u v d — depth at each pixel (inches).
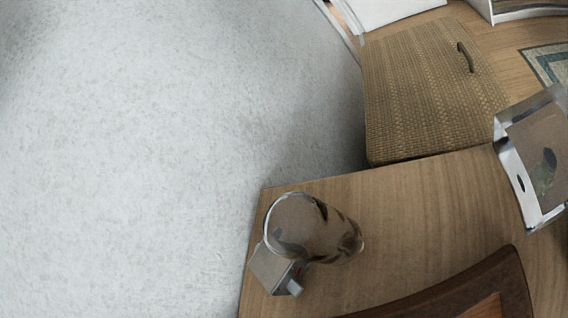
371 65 21.68
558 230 2.27
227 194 11.06
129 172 7.34
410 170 6.96
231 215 10.97
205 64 11.36
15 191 3.06
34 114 4.00
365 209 7.52
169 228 8.24
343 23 76.75
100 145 6.47
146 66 8.45
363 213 7.50
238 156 12.16
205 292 8.66
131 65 7.81
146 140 8.16
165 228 8.09
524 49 22.99
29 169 3.76
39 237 3.65
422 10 49.35
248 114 13.42
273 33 17.72
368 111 19.31
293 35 20.66
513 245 3.45
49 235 4.05
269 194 11.32
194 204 9.47
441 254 5.03
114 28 6.96
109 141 6.81
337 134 23.29
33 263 3.06
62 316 3.22
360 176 8.28
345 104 27.52
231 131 12.10
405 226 6.25
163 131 8.88
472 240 4.53
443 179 5.98
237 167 11.95
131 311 5.75
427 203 6.06
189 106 10.19
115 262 5.99
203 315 8.16
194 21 11.04
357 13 57.53
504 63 27.35
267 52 16.36
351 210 7.88
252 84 14.24
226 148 11.60
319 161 19.04
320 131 20.33
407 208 6.47
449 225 5.25
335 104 24.77
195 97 10.55
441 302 3.79
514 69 25.20
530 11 18.41
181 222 8.75
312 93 20.78
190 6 10.86
